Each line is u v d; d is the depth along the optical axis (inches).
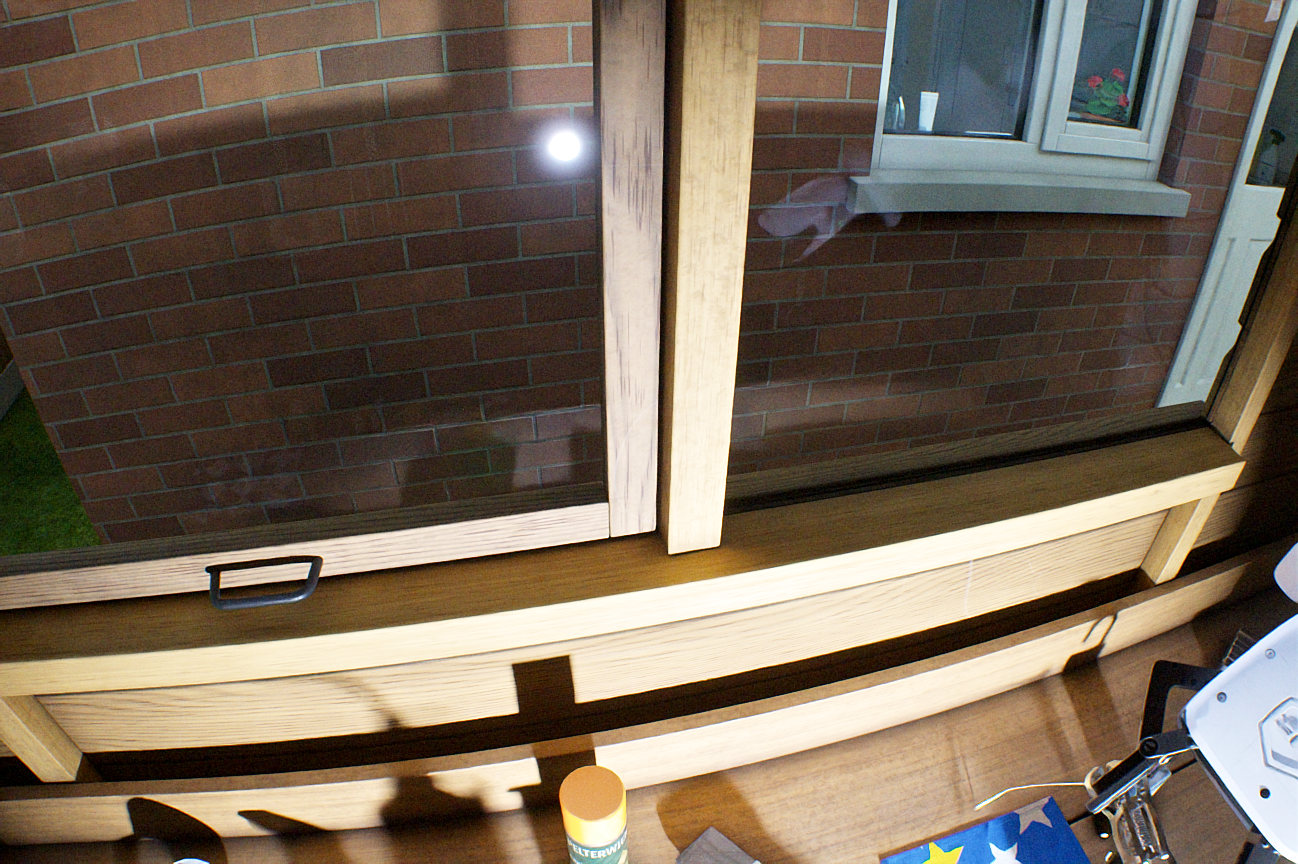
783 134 57.38
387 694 24.60
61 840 23.11
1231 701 12.02
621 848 22.25
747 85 14.43
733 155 15.26
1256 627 32.73
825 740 29.05
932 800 26.99
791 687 29.86
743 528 22.63
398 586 20.50
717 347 17.96
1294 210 21.51
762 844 25.86
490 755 25.09
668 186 16.36
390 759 26.91
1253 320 24.28
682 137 14.83
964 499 23.69
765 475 24.65
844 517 23.02
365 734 25.69
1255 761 11.28
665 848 25.78
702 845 25.53
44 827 22.41
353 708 24.69
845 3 51.92
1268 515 34.07
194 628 18.79
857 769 28.34
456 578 20.82
